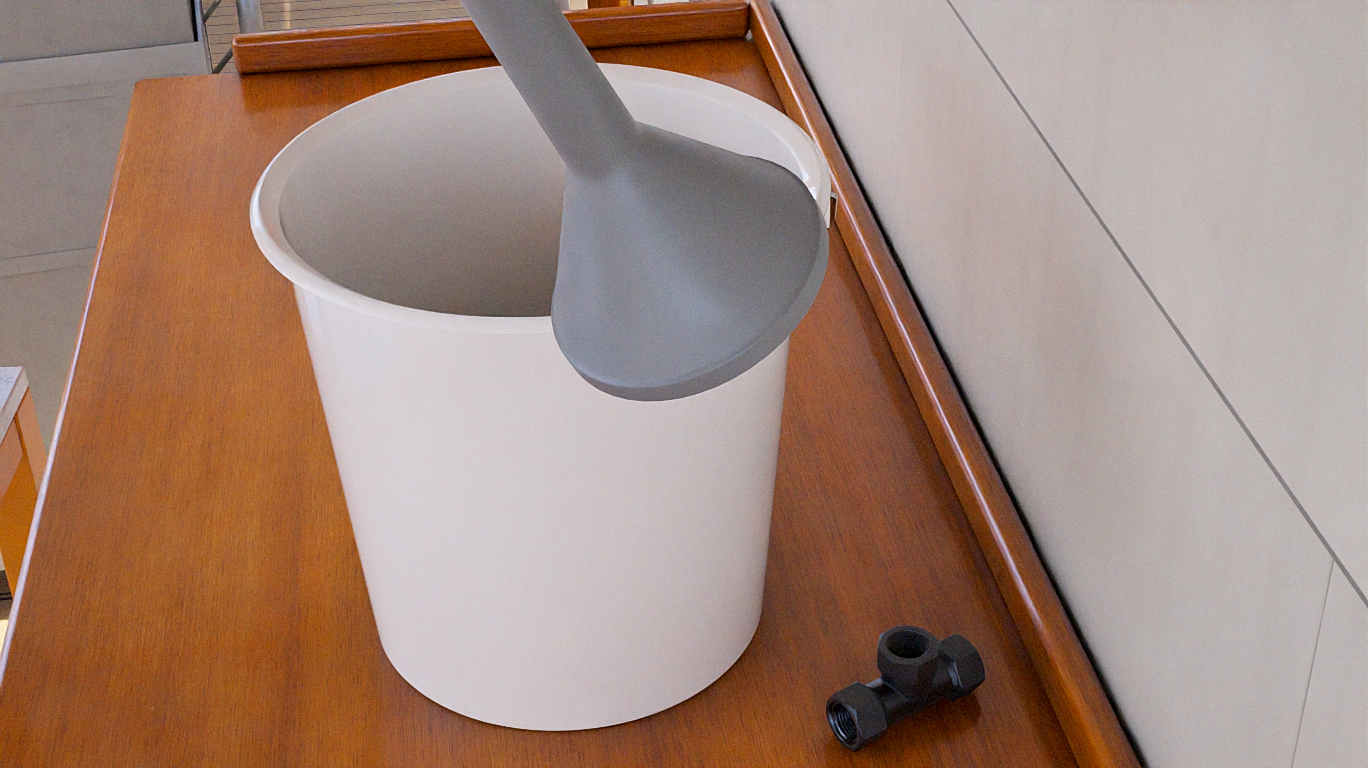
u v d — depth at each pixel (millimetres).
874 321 1322
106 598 1086
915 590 1077
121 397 1261
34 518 1155
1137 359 875
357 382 889
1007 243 1064
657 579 938
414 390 867
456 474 889
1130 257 854
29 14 2082
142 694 1018
